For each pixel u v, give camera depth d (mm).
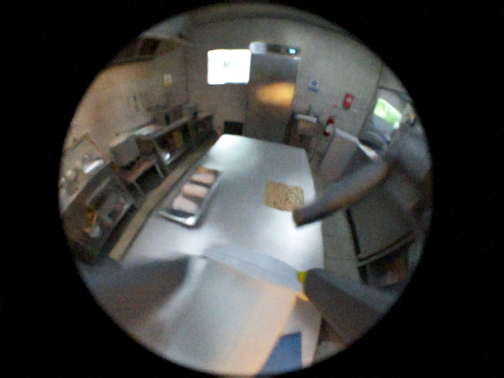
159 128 1502
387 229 717
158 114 1612
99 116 791
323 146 2556
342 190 76
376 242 811
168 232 388
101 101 719
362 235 1054
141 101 1369
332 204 76
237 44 1448
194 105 2043
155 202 1452
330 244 1190
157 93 1601
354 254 1072
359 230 1130
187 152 2382
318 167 2148
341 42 883
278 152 836
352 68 1175
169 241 365
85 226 724
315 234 419
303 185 609
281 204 502
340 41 876
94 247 677
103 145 1008
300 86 1825
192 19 609
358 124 1894
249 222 447
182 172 1919
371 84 1196
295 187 595
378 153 1185
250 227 433
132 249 315
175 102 2136
